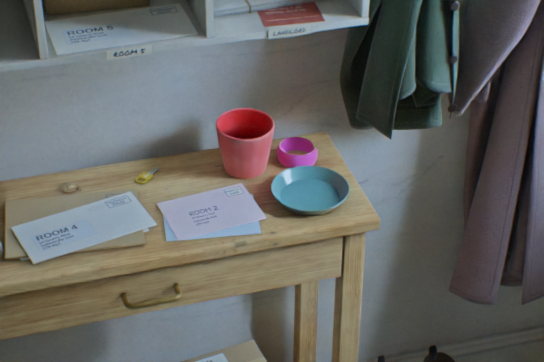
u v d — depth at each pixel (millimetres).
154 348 2513
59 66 2084
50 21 1880
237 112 2181
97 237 2000
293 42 2196
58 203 2084
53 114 2133
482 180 2362
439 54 2091
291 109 2278
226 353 2441
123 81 2137
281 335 2600
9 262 1959
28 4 1839
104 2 1912
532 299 2493
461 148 2456
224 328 2540
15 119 2116
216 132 2256
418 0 2011
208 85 2194
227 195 2113
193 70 2167
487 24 2159
